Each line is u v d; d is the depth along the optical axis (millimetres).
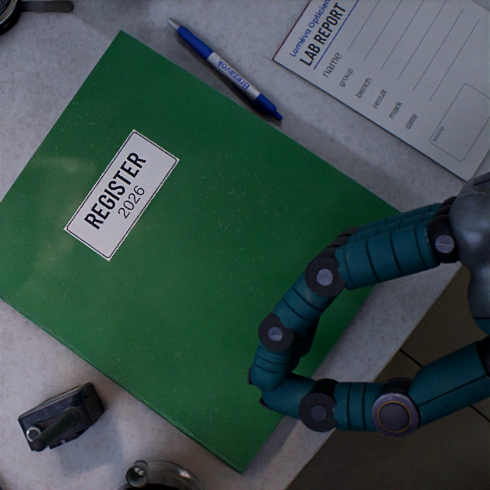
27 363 854
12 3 841
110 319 800
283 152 781
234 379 772
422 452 1447
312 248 768
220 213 788
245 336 773
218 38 834
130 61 818
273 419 761
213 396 774
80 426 738
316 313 591
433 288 773
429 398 585
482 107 771
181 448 815
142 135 809
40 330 853
